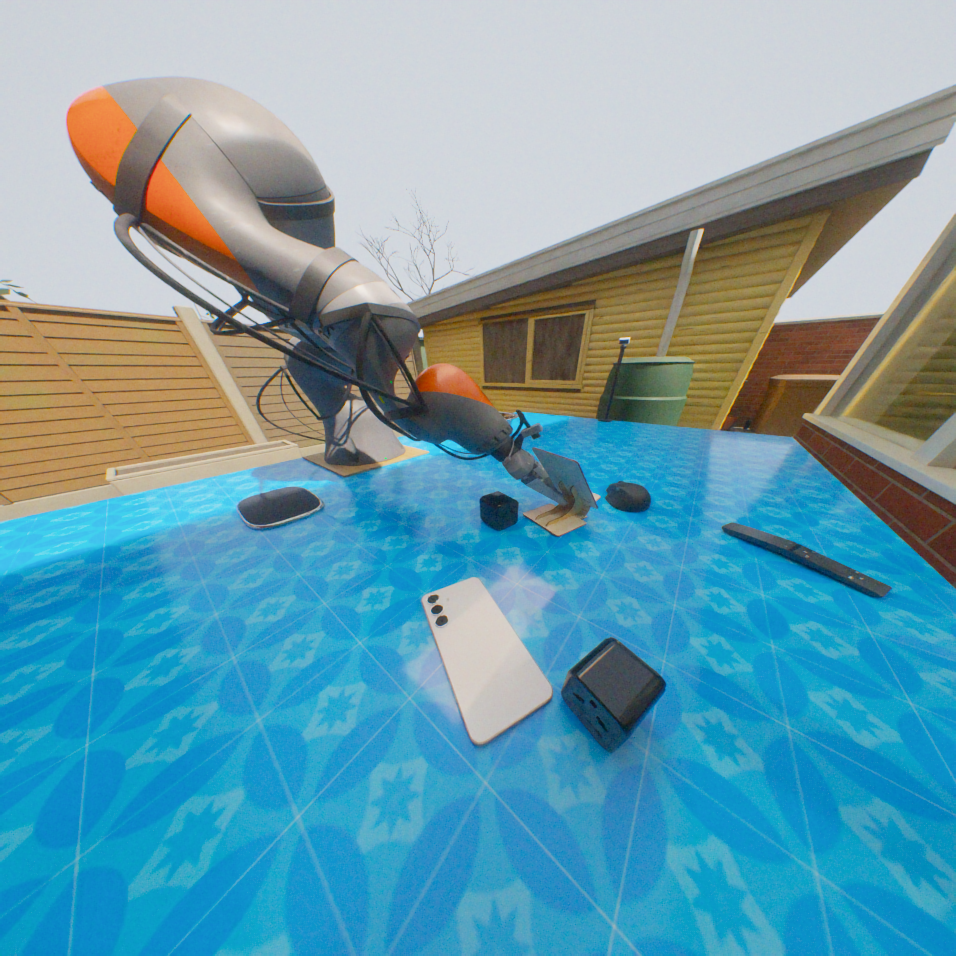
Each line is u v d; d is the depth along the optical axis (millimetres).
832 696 219
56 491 1799
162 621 290
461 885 140
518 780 175
